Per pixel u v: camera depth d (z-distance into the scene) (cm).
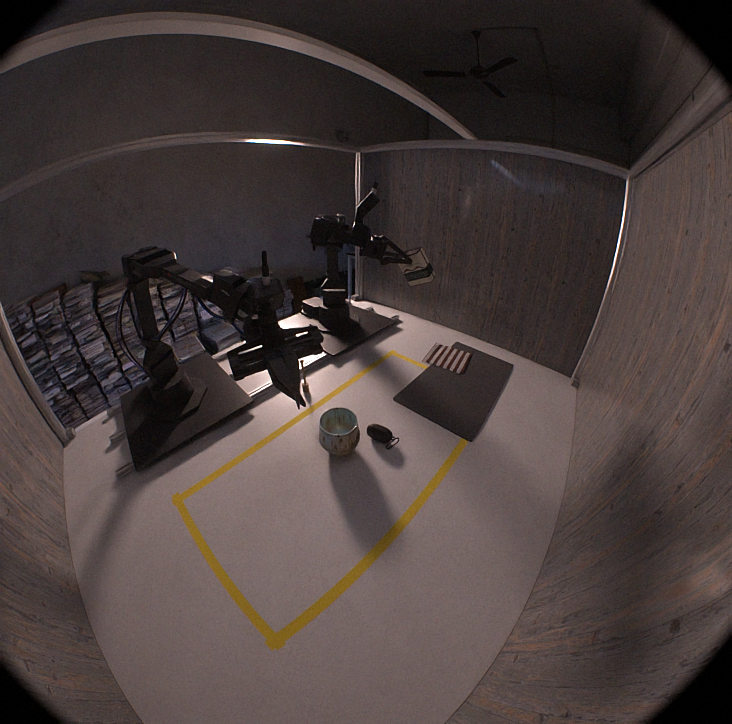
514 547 36.6
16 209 53.6
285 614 28.8
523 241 75.6
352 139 256.5
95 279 122.3
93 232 117.0
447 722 10.7
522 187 66.4
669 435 15.6
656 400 21.4
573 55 76.8
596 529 22.8
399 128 299.9
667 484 12.5
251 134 62.4
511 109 237.3
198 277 44.5
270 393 76.0
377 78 32.6
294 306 292.1
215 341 179.9
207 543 37.7
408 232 106.2
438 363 88.3
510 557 35.0
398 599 31.5
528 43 94.6
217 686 14.9
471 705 11.9
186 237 181.1
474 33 106.4
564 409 67.4
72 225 100.4
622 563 12.8
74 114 53.3
